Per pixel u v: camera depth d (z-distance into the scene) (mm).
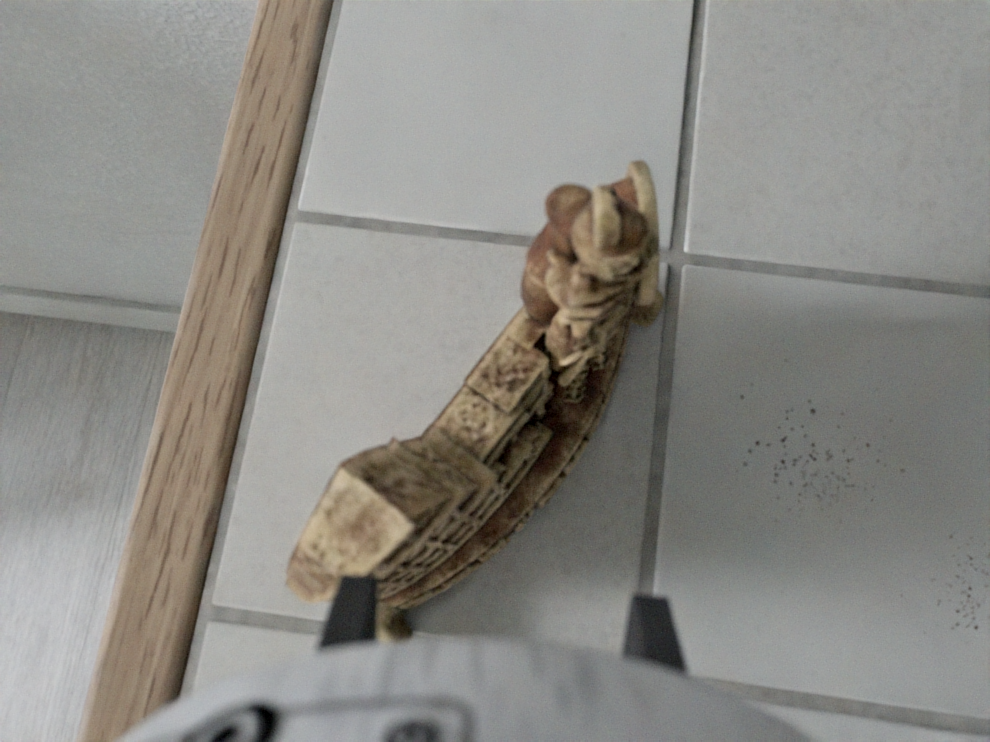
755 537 195
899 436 199
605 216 120
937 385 202
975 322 206
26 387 1164
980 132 219
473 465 155
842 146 220
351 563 127
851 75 225
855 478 197
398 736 54
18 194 798
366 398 207
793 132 221
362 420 206
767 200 217
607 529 197
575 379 185
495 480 154
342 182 223
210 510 202
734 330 208
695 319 209
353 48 233
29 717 1051
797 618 190
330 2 239
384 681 60
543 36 232
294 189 224
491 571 195
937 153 218
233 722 58
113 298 1095
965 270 209
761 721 63
